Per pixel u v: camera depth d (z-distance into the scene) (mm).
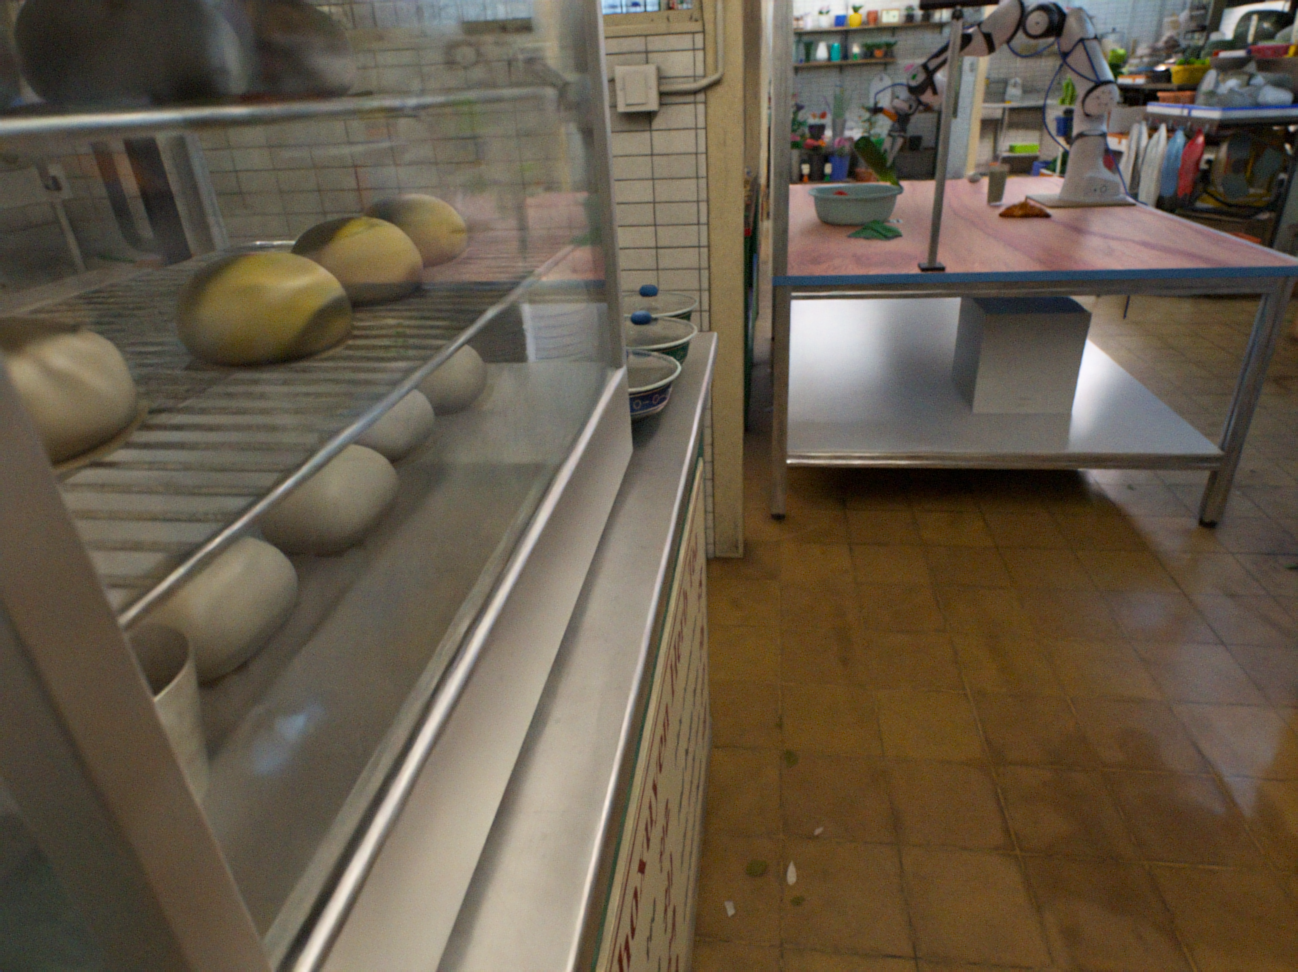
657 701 680
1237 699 1641
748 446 2879
